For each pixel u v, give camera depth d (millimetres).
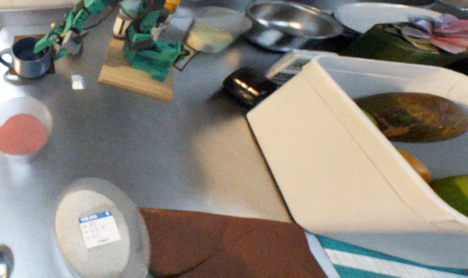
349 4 565
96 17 657
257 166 350
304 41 462
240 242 284
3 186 358
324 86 282
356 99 334
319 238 283
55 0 634
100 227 245
